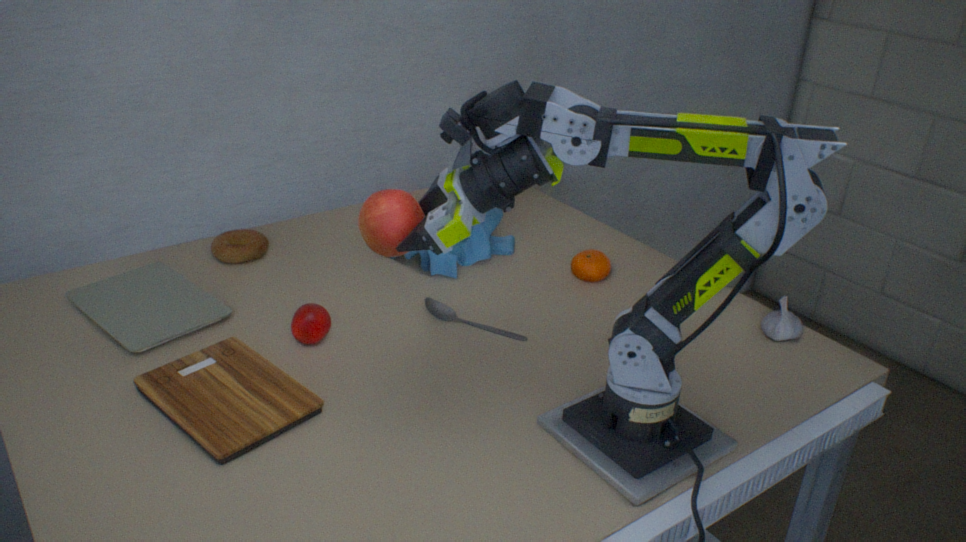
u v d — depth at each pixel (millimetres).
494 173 919
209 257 1480
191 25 1462
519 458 1023
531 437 1060
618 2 2075
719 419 1110
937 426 2365
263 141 1636
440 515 930
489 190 926
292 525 907
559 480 990
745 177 2752
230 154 1604
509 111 889
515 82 892
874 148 2549
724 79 2468
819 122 2679
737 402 1147
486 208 945
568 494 969
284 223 1625
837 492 1348
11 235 1418
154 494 941
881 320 2674
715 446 1038
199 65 1499
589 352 1247
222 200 1633
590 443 1034
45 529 887
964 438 2320
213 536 888
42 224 1442
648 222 2522
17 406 1075
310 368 1180
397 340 1256
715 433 1062
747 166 847
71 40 1354
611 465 998
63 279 1385
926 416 2407
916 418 2396
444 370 1189
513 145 911
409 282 1425
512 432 1068
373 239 958
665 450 1004
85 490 942
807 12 2592
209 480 965
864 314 2719
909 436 2319
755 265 868
